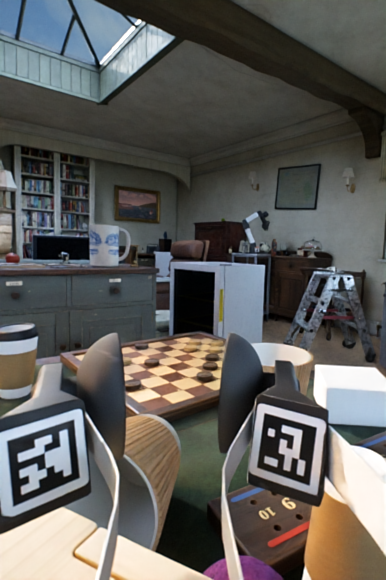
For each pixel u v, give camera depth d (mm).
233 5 2561
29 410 80
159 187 7427
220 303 2211
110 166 6753
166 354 770
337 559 214
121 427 101
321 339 3964
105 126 5355
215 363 698
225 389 107
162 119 4973
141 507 326
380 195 4162
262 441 93
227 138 5731
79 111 4782
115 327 1882
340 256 4601
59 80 4077
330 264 4669
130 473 360
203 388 592
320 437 88
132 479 359
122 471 361
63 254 2018
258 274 2455
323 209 4784
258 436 94
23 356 544
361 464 75
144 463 255
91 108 4660
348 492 80
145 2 2220
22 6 3464
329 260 4643
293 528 292
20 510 77
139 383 582
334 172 4636
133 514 319
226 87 3915
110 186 6785
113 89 4010
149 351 787
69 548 109
